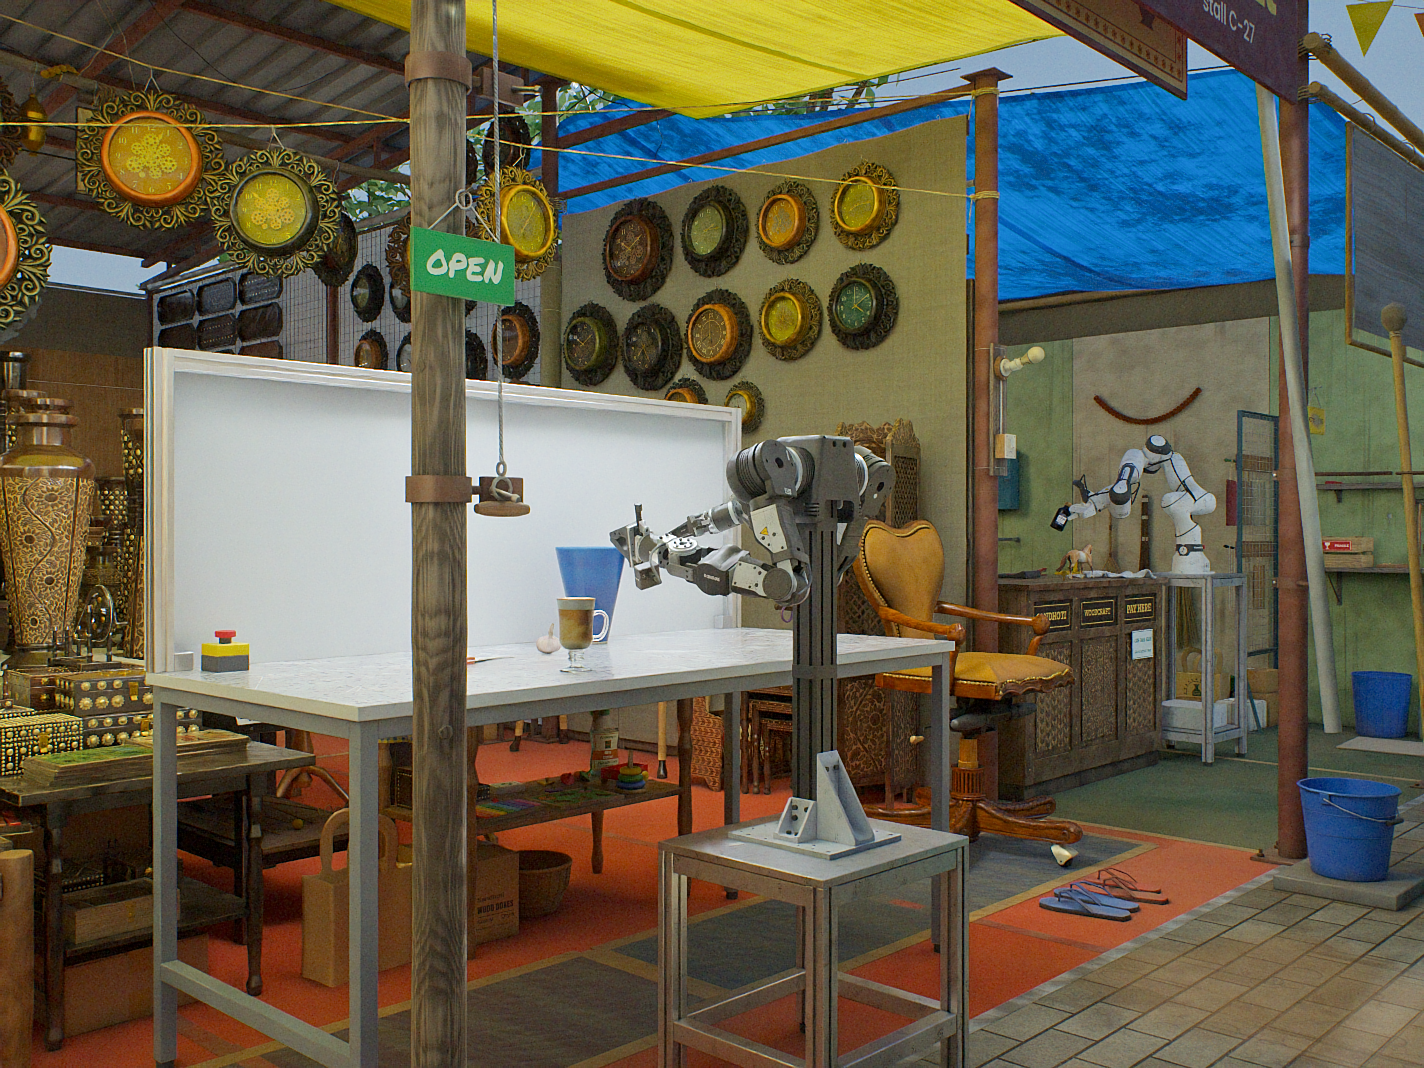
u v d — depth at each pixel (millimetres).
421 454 1802
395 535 3001
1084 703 5486
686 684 2618
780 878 2276
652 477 3604
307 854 3526
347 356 8143
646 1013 2886
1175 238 6173
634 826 4734
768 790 5314
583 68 5447
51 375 9535
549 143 6685
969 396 5081
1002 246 6740
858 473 2526
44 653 3403
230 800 3955
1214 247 6254
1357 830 3793
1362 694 6852
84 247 9708
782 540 2322
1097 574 5889
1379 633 7079
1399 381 4137
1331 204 5687
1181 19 3160
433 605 1799
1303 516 3996
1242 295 7933
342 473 2900
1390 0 4126
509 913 3438
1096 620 5576
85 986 2774
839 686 4981
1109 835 4595
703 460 3753
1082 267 6886
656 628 3617
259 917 2999
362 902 2078
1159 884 3953
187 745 2971
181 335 9650
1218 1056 2649
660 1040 2487
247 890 2992
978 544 5009
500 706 2277
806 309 5545
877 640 3347
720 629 3730
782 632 3617
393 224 7775
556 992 3018
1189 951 3315
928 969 3181
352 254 5865
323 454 2866
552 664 2730
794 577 2310
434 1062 1803
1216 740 5987
